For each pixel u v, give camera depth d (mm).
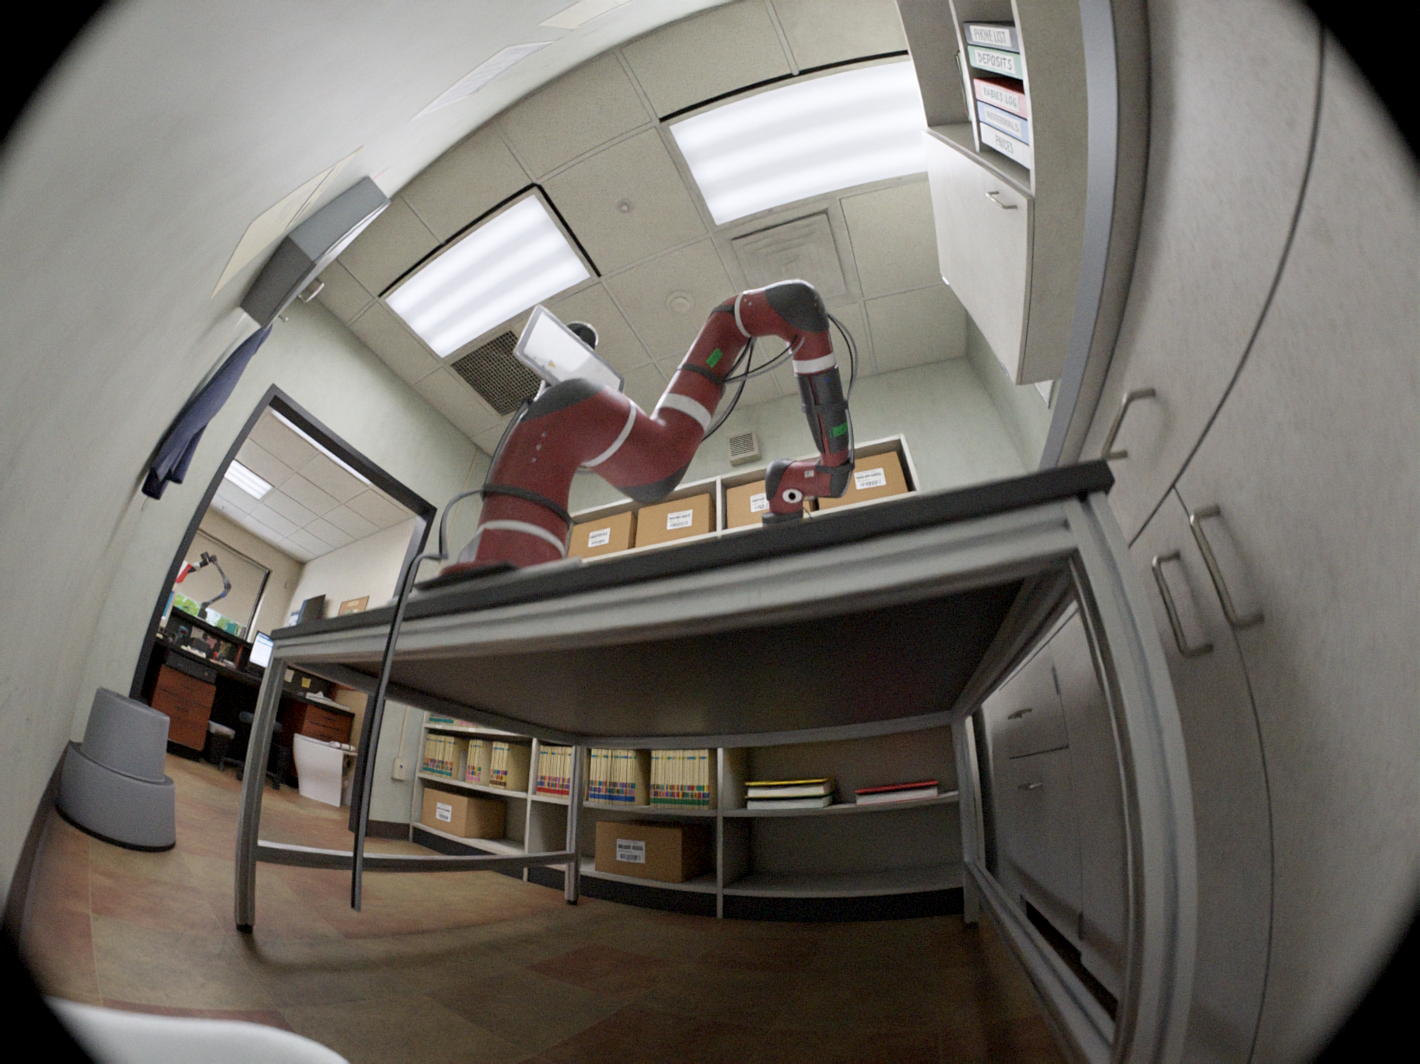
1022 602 436
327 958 493
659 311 2307
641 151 1545
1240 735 194
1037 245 767
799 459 2140
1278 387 138
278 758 2423
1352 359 71
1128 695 213
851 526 349
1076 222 688
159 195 96
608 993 681
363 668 890
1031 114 513
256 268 482
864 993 644
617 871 1539
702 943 1044
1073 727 585
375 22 127
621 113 1386
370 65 186
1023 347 1029
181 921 312
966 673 791
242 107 103
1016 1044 324
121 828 397
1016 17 352
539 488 627
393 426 2510
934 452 2248
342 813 2121
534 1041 446
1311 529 128
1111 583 257
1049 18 325
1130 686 215
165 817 562
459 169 1510
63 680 364
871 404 2559
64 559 237
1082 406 415
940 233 1319
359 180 610
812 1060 422
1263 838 135
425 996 500
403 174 1086
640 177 1654
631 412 726
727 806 1559
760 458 2667
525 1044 431
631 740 1617
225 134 111
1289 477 144
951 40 729
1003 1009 439
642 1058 440
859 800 1400
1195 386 229
